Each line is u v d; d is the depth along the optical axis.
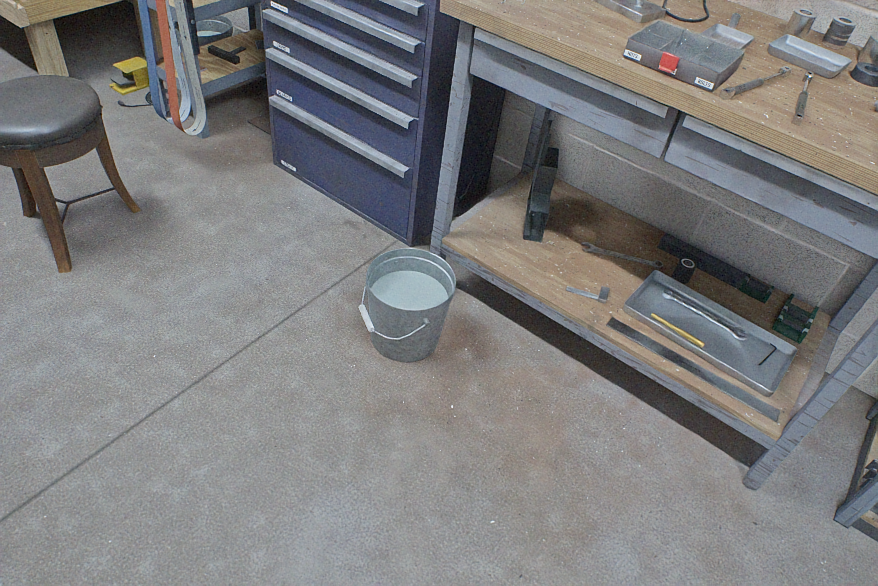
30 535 1.350
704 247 1.993
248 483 1.492
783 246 1.832
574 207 2.043
